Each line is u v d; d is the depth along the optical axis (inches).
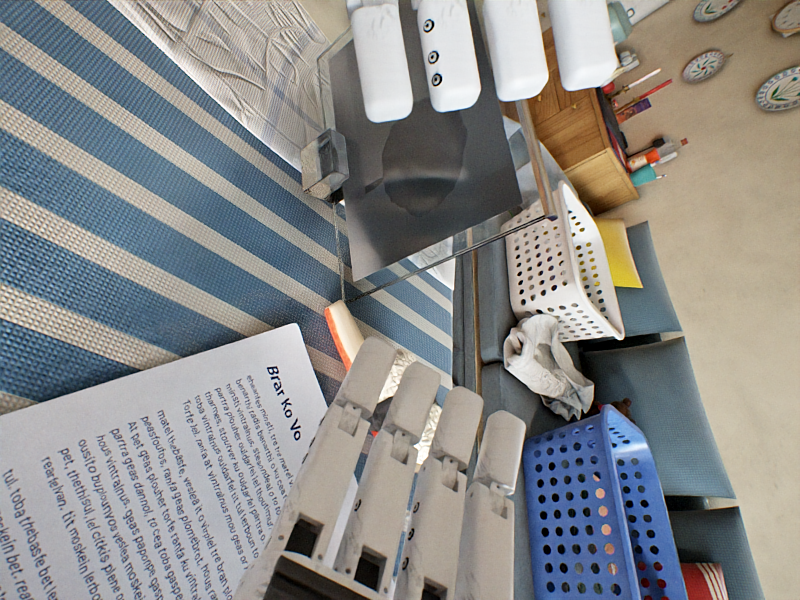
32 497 5.33
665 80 107.22
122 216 7.28
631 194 96.85
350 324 9.80
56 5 7.62
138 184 7.67
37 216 6.37
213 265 8.24
